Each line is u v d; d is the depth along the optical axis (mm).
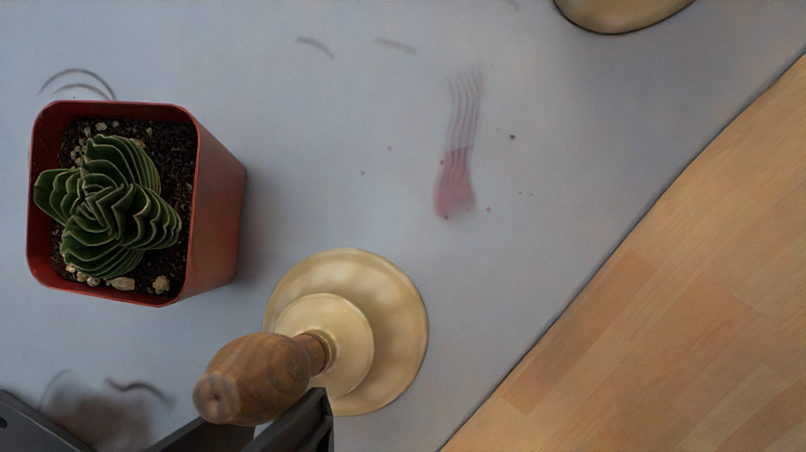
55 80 279
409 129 245
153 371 313
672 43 213
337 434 295
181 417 317
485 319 260
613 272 1007
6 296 324
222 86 260
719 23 210
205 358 302
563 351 1071
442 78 235
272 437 132
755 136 901
